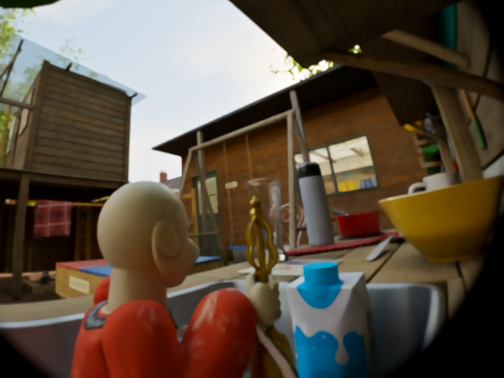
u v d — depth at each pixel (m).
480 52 0.250
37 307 0.234
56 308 0.236
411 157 3.561
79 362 0.088
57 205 3.098
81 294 1.432
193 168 6.736
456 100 0.480
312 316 0.191
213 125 5.326
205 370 0.078
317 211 0.714
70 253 4.898
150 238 0.119
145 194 0.129
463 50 0.322
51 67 3.519
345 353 0.170
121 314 0.084
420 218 0.268
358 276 0.207
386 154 3.808
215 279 0.371
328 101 4.571
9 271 4.016
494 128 0.283
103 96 4.055
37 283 3.039
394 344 0.205
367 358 0.169
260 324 0.094
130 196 0.127
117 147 3.999
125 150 4.069
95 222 4.437
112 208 0.124
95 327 0.097
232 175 5.797
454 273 0.208
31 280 2.976
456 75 0.221
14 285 2.472
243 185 5.536
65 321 0.200
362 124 4.143
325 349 0.177
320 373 0.173
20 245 2.653
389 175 3.722
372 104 4.089
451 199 0.242
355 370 0.165
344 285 0.189
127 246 0.116
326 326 0.182
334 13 0.267
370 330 0.183
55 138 3.323
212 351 0.083
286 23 0.278
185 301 0.297
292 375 0.081
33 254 4.412
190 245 0.136
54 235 2.961
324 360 0.175
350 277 0.209
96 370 0.081
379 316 0.222
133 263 0.117
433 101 0.748
